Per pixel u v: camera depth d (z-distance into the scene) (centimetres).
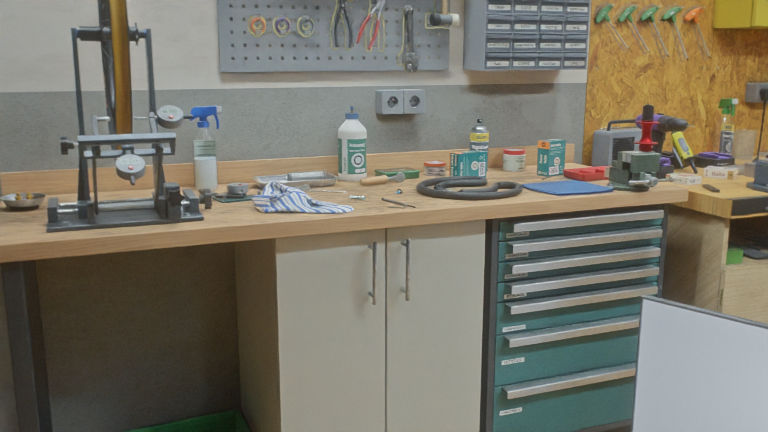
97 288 229.7
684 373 202.1
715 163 276.8
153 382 241.9
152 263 234.3
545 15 253.2
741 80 307.0
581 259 223.0
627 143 276.1
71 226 173.9
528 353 226.9
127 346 236.5
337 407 206.5
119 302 232.9
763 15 278.7
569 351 232.5
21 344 170.5
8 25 207.1
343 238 197.3
